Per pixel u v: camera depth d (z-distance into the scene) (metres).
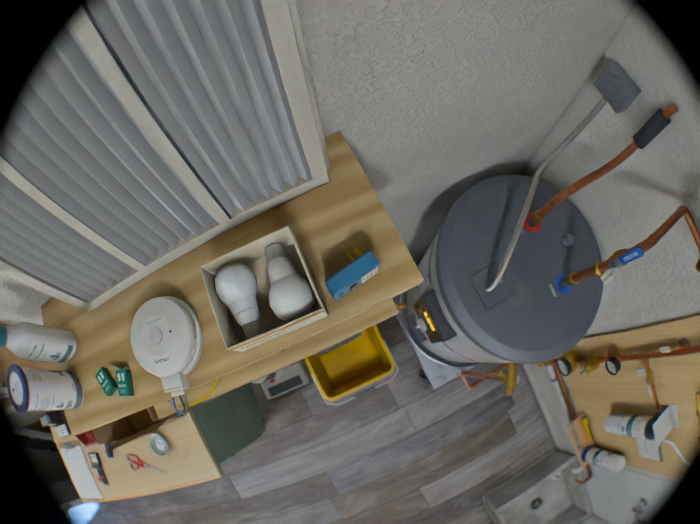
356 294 0.495
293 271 0.459
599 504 1.386
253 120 0.363
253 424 1.708
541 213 0.857
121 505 1.722
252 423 1.703
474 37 0.445
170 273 0.504
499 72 0.566
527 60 0.550
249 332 0.441
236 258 0.469
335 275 0.459
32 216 0.269
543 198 0.962
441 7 0.363
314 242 0.514
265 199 0.504
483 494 1.808
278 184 0.484
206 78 0.275
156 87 0.260
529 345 0.859
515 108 0.738
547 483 1.768
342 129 0.561
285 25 0.259
